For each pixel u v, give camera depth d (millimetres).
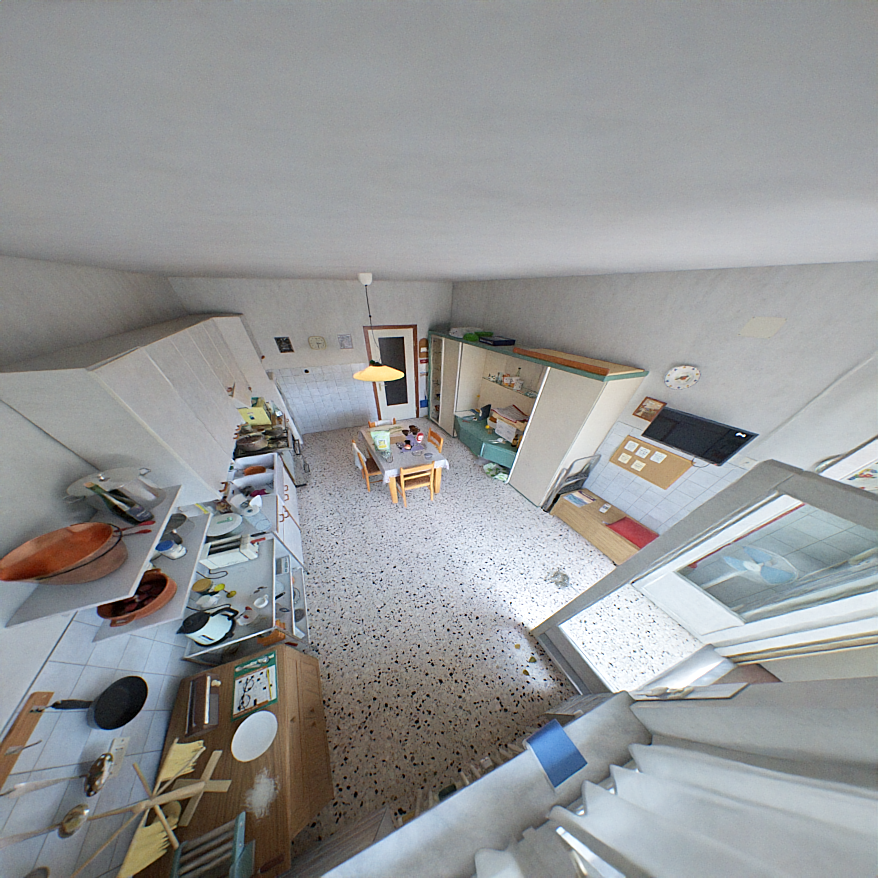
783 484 632
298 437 4426
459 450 4539
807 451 1554
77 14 150
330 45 168
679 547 896
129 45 169
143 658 1170
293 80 196
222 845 861
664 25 154
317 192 417
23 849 684
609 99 213
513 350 2771
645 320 2050
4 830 666
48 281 1400
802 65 180
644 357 2136
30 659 827
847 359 1346
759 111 226
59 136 269
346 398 4824
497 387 3909
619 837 675
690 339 1853
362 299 3826
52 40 165
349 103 219
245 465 2999
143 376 1313
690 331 1840
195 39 164
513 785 943
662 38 162
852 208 480
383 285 3794
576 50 170
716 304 1689
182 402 1603
